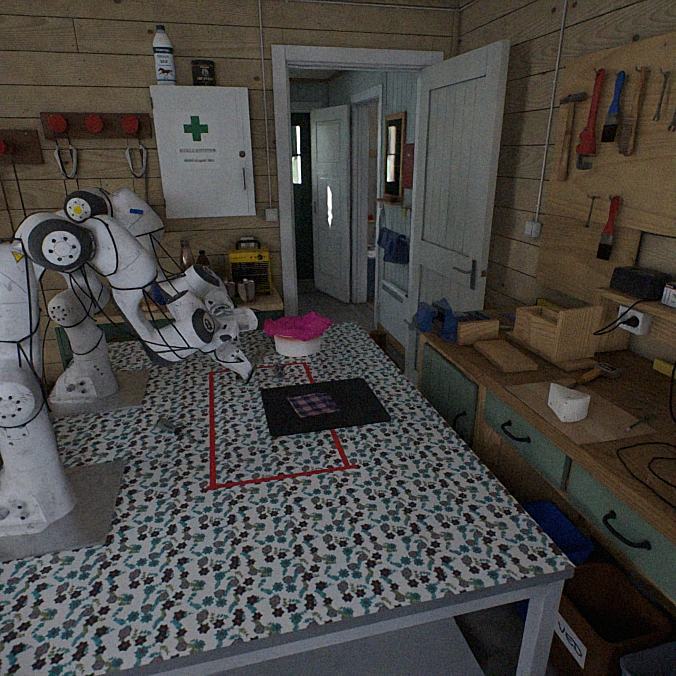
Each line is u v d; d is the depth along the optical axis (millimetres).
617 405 1421
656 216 1618
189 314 1286
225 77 2582
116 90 2486
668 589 1030
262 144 2739
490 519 1163
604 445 1228
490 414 1671
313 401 1702
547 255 2169
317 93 5690
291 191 2864
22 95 2401
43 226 953
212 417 1621
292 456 1410
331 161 5263
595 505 1219
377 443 1470
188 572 1022
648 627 1471
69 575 1017
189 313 1288
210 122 2445
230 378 1901
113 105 2506
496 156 2248
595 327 1661
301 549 1079
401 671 1379
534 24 2154
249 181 2586
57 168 2542
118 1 2364
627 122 1641
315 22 2594
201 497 1244
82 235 995
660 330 1532
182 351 1283
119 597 965
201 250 2779
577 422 1325
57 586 991
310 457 1405
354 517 1172
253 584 992
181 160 2473
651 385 1540
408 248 3803
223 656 876
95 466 1356
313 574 1015
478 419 1785
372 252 5885
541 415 1364
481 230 2381
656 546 1050
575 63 1902
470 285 2526
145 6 2396
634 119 1625
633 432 1276
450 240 2706
